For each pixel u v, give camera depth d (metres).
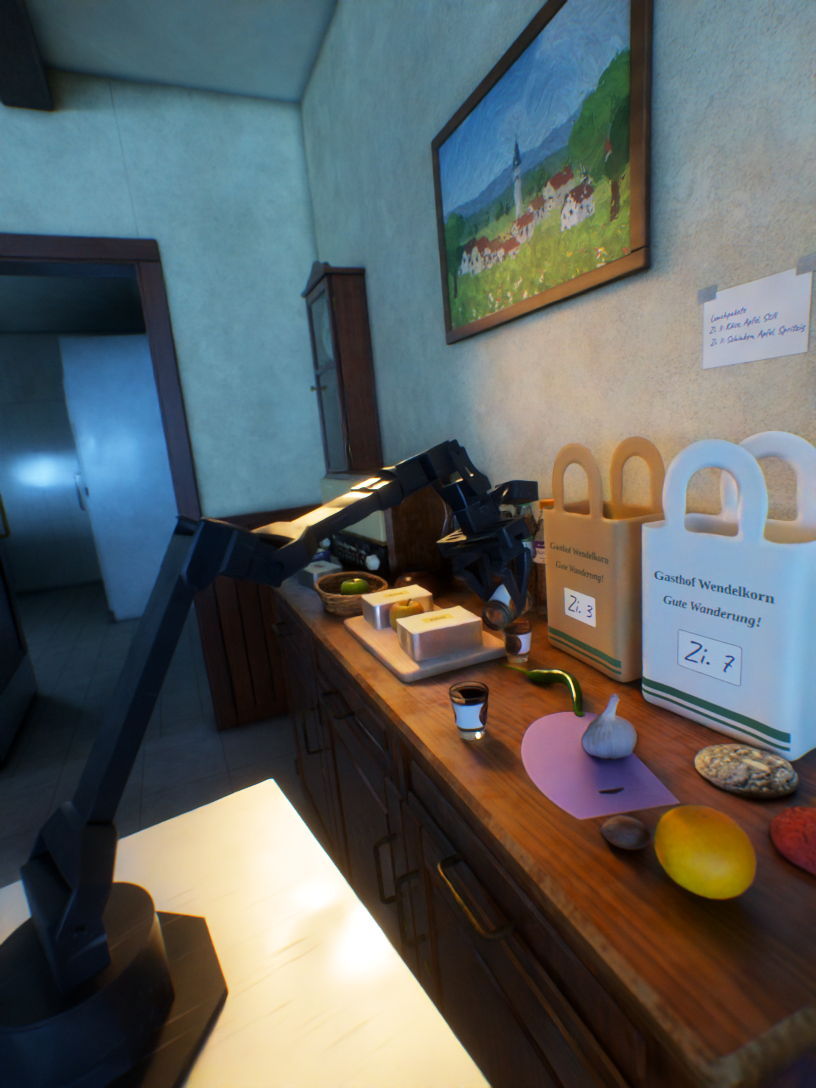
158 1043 0.435
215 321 2.329
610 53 0.881
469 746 0.679
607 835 0.494
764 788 0.540
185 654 3.652
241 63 2.053
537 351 1.185
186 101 2.167
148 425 4.398
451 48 1.283
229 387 2.392
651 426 0.944
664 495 0.663
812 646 0.575
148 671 0.450
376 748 0.958
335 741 1.270
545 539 0.925
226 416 2.407
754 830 0.502
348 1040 0.431
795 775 0.554
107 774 0.434
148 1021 0.437
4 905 0.599
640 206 0.869
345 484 1.534
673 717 0.698
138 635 0.474
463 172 1.299
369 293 1.970
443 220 1.414
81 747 2.570
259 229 2.338
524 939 0.573
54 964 0.397
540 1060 0.579
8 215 2.013
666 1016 0.360
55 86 2.009
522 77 1.069
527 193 1.109
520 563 0.702
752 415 0.780
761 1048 0.339
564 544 0.879
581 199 0.983
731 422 0.811
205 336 2.324
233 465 2.450
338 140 1.995
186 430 2.334
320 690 1.314
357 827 1.212
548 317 1.134
